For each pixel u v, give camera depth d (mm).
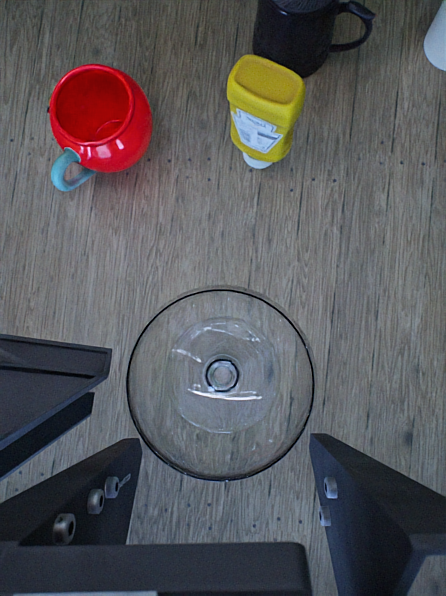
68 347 144
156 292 495
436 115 496
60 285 502
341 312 482
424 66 502
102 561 68
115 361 490
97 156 432
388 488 98
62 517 91
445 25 449
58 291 501
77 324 497
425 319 476
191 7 524
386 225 488
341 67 507
